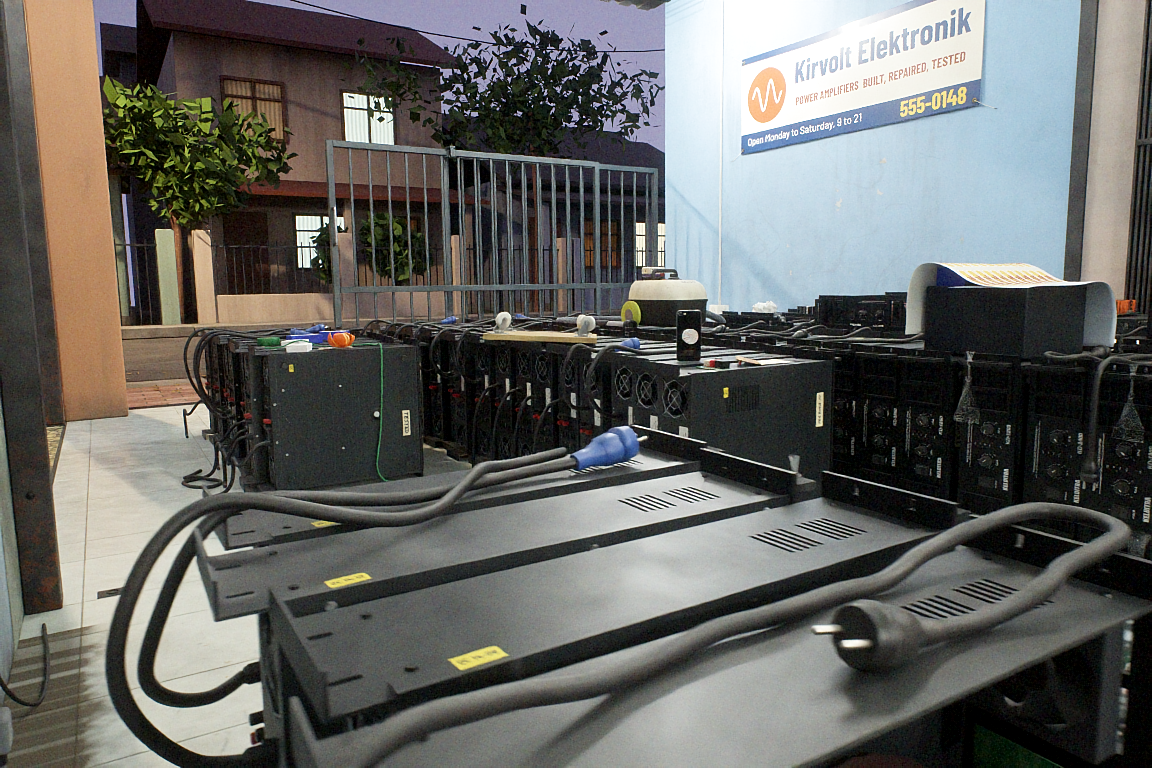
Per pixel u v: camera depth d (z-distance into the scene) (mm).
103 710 1293
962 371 2035
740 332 2970
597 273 6105
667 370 1806
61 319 4067
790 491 767
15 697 1236
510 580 565
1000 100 3981
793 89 5108
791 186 5208
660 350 2263
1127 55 3485
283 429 2549
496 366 2897
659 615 494
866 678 419
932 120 4308
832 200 4930
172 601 615
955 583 548
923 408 2079
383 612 512
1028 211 3905
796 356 2149
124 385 4248
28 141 3828
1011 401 1895
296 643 430
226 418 3070
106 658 542
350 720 508
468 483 763
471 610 514
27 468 1647
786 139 5193
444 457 3154
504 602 526
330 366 2605
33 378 1637
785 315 4508
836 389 2357
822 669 430
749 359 2008
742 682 417
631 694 406
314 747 321
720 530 671
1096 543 522
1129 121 3498
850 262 4848
